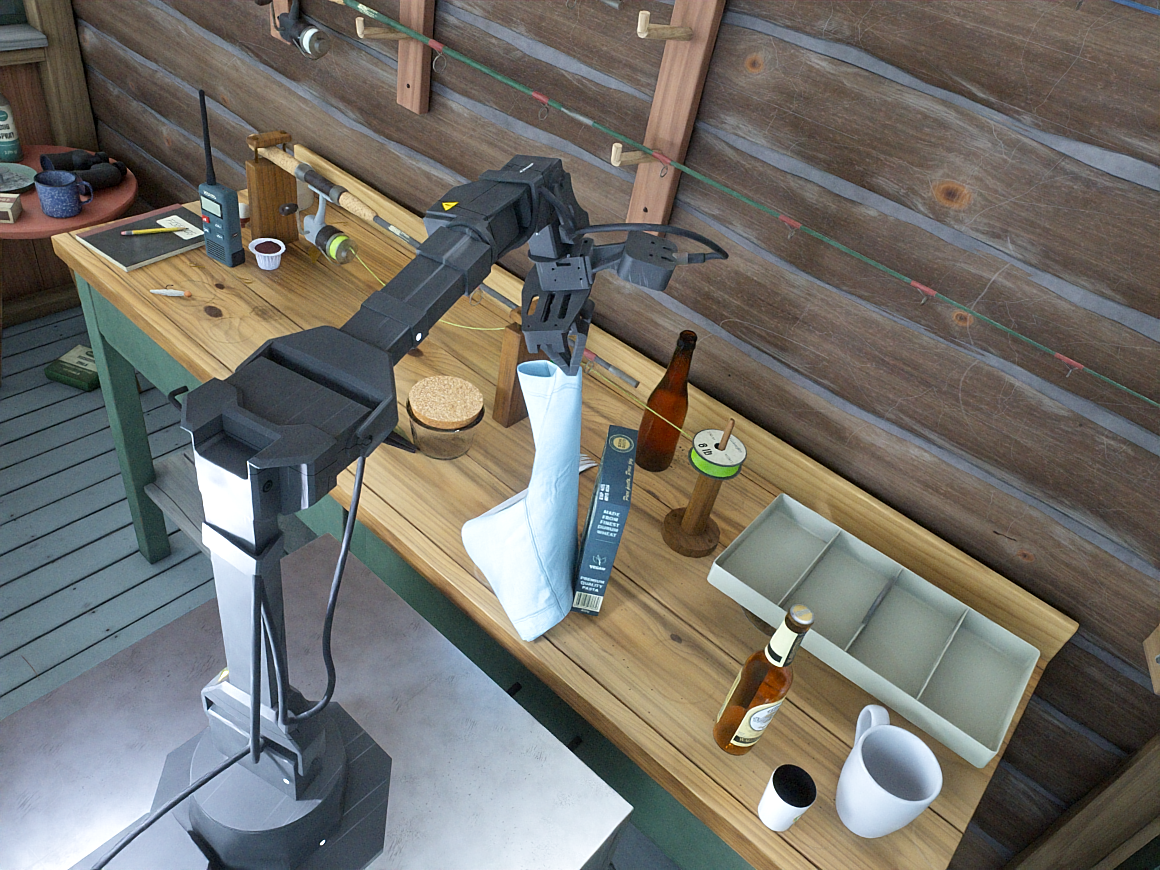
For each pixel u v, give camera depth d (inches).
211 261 58.41
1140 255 34.73
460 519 44.08
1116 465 38.70
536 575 37.65
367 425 20.84
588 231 27.78
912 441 45.25
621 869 52.56
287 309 55.63
